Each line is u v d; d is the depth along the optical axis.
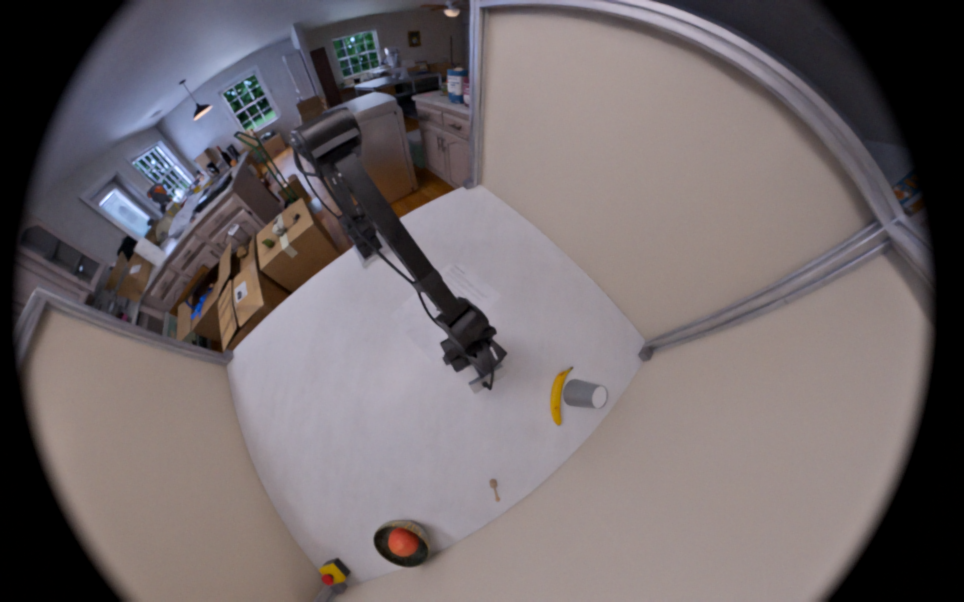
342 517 0.351
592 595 0.082
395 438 0.478
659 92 0.179
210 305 0.841
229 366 0.501
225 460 0.273
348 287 0.658
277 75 1.683
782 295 0.137
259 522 0.224
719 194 0.205
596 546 0.158
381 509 0.382
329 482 0.397
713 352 0.285
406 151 1.458
